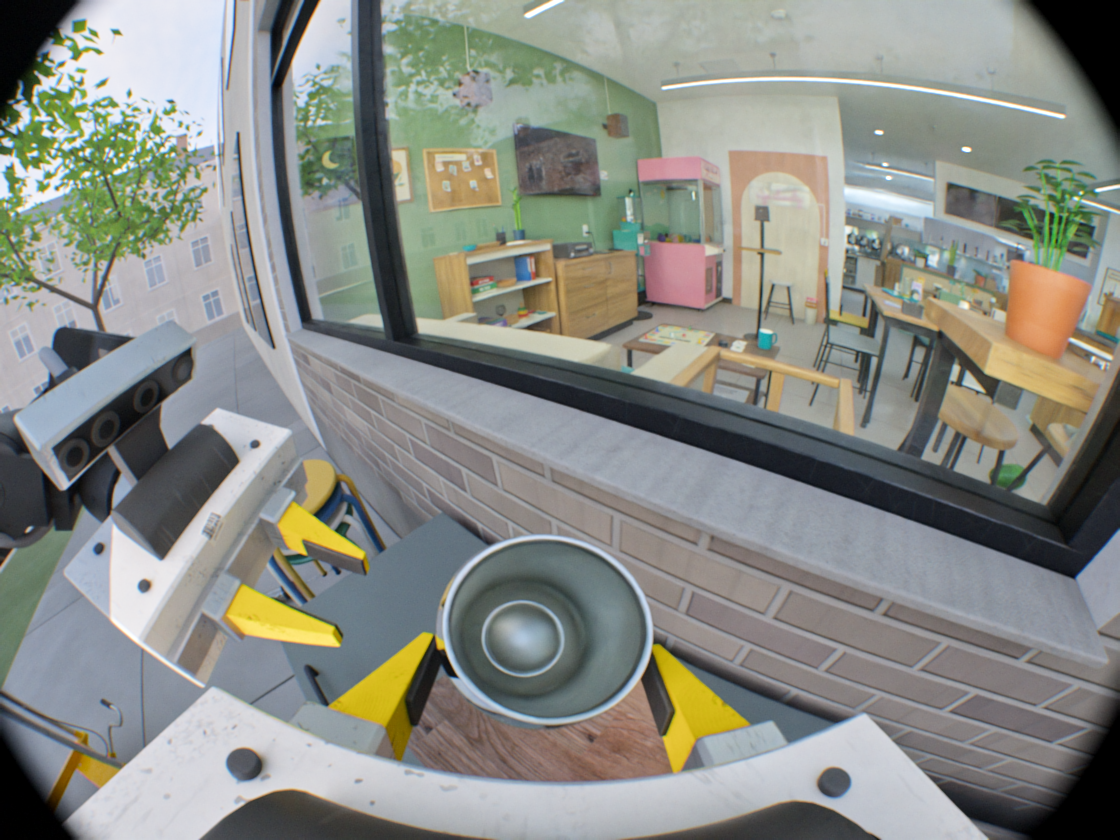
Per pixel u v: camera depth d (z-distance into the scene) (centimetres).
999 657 11.2
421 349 68.8
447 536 68.2
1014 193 164.4
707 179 333.2
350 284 185.2
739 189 356.2
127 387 7.1
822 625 26.7
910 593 16.5
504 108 213.6
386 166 59.8
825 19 95.2
